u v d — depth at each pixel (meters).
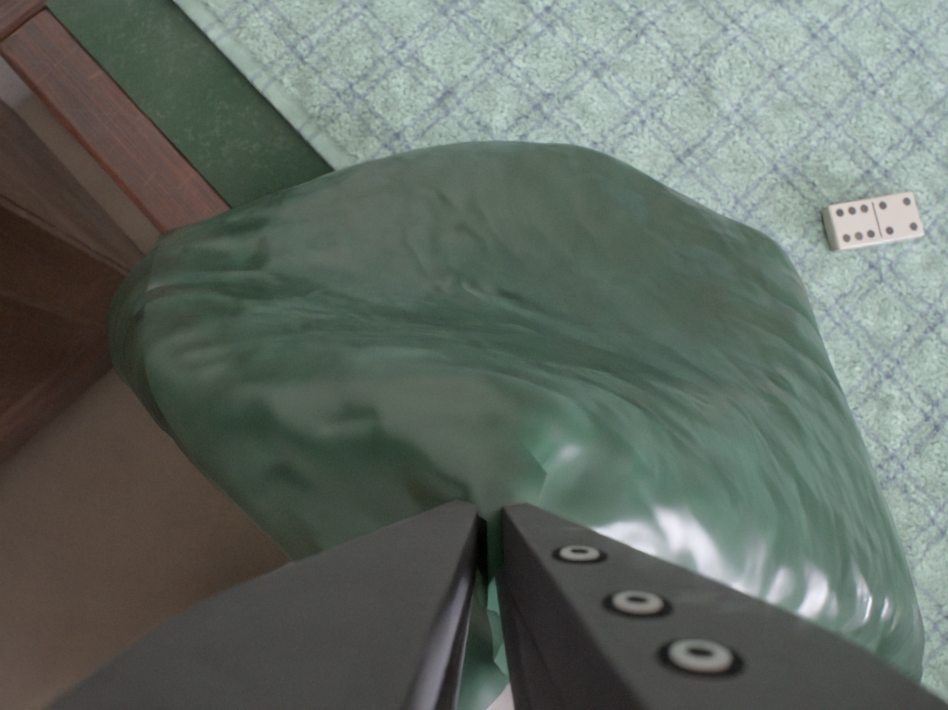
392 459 0.112
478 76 0.359
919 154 0.368
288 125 0.354
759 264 0.264
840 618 0.175
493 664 0.115
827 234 0.356
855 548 0.181
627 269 0.251
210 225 0.288
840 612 0.173
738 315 0.238
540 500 0.111
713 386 0.191
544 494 0.111
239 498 0.128
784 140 0.364
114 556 0.985
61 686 0.959
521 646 0.086
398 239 0.257
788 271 0.269
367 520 0.117
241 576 0.992
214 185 0.348
